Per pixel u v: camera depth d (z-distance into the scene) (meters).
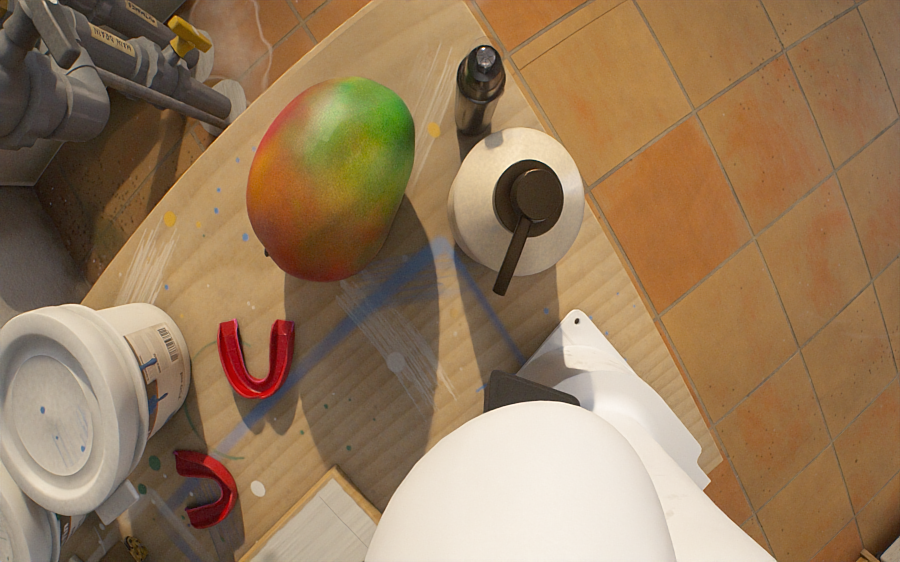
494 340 0.383
